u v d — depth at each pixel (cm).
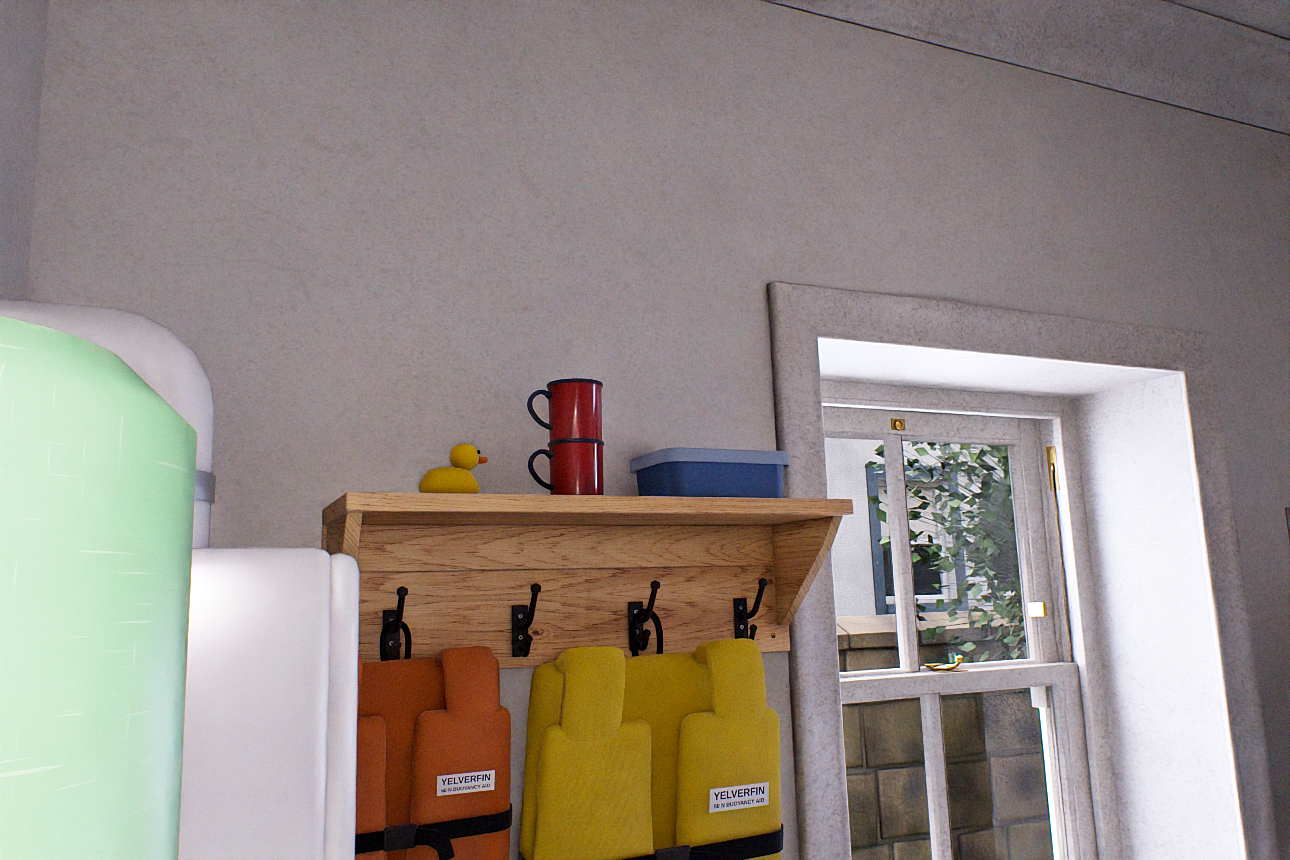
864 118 178.0
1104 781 210.0
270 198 131.9
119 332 83.7
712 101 164.7
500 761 122.6
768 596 150.9
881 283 173.2
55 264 119.9
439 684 123.9
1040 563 222.7
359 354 133.3
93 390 18.0
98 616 17.6
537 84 151.6
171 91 129.0
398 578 128.5
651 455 135.4
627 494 146.2
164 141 127.6
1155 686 203.3
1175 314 204.4
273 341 129.0
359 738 115.8
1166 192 209.9
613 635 139.5
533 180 148.5
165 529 19.7
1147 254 203.9
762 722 135.4
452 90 145.5
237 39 133.7
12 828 15.8
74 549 17.3
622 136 156.3
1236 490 203.0
